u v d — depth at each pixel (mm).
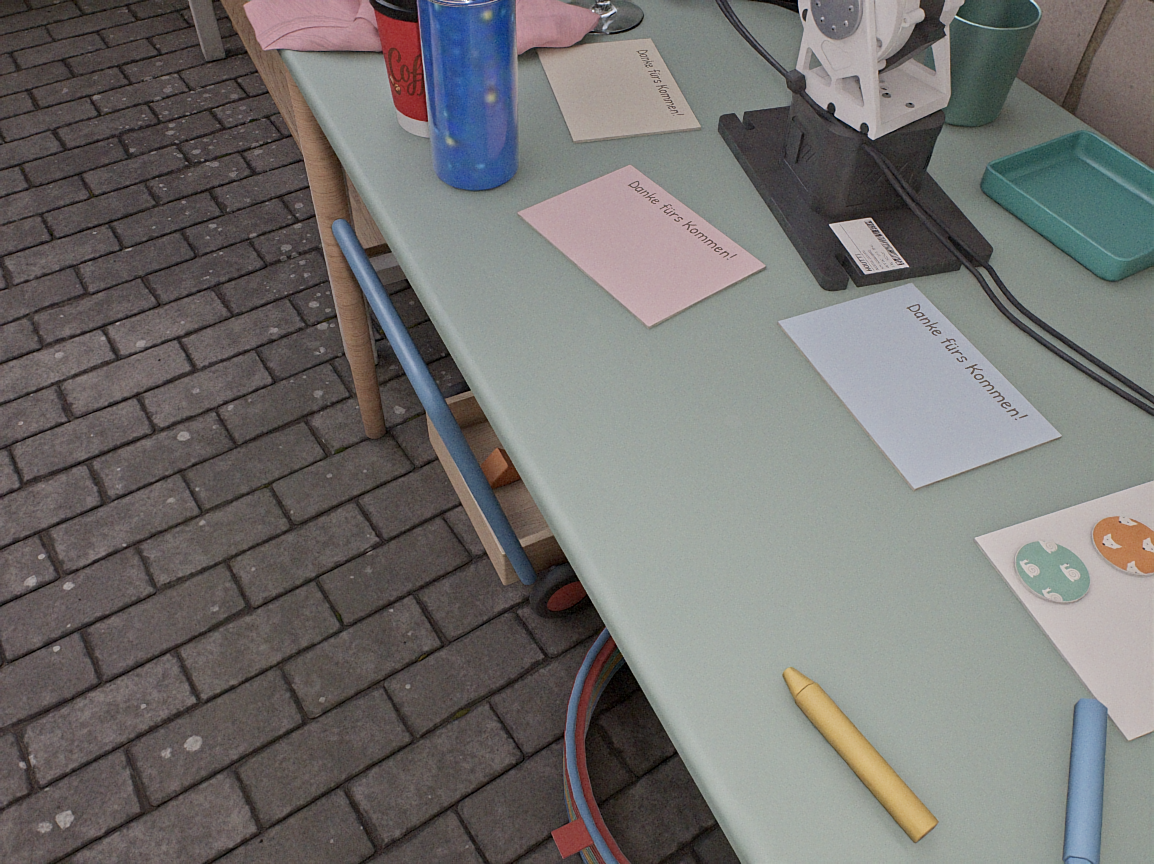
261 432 1516
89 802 1137
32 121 2072
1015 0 778
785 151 726
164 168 1971
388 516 1416
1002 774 444
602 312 643
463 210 712
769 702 464
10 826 1117
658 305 645
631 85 828
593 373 606
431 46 650
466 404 1412
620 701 1237
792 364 615
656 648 482
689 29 901
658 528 529
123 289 1727
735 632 489
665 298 650
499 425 581
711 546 522
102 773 1160
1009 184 713
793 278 670
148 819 1126
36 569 1344
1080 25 807
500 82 669
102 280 1742
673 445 569
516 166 735
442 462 1405
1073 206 727
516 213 711
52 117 2083
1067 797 433
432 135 709
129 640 1276
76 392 1562
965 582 511
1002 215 723
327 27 877
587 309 644
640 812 1144
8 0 2423
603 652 1174
